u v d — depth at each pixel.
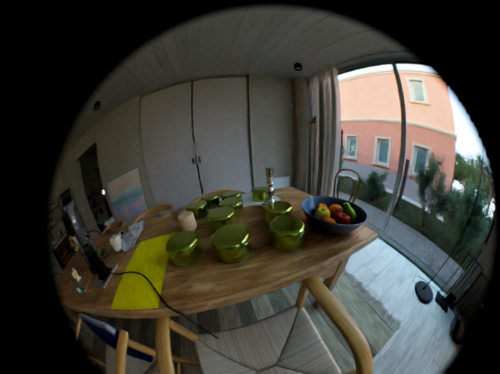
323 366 0.294
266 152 2.393
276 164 2.602
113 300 0.186
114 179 1.231
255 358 0.359
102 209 1.987
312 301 0.976
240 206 0.669
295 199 0.869
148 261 0.379
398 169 1.104
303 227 0.435
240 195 0.787
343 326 0.256
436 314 0.415
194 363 0.422
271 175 0.652
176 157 1.812
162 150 1.615
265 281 0.341
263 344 0.411
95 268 0.194
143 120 1.092
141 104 0.860
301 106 1.878
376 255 1.354
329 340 0.669
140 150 1.339
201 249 0.430
